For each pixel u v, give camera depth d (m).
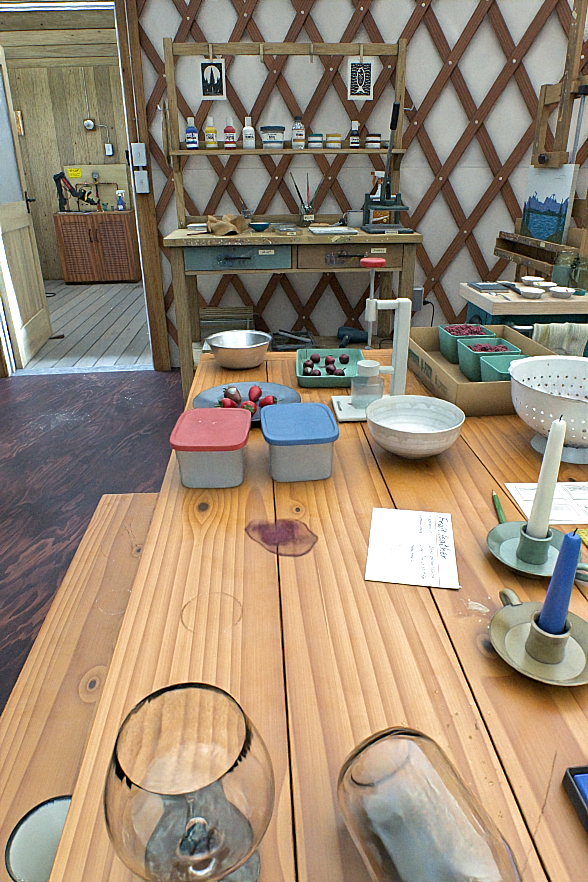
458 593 0.595
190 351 2.742
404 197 3.073
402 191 3.064
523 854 0.360
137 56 2.921
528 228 2.510
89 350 4.115
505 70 2.642
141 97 3.004
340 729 0.449
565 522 0.711
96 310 5.345
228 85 2.999
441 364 1.292
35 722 0.794
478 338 1.231
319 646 0.530
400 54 2.670
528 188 2.492
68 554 1.896
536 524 0.615
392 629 0.549
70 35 4.974
